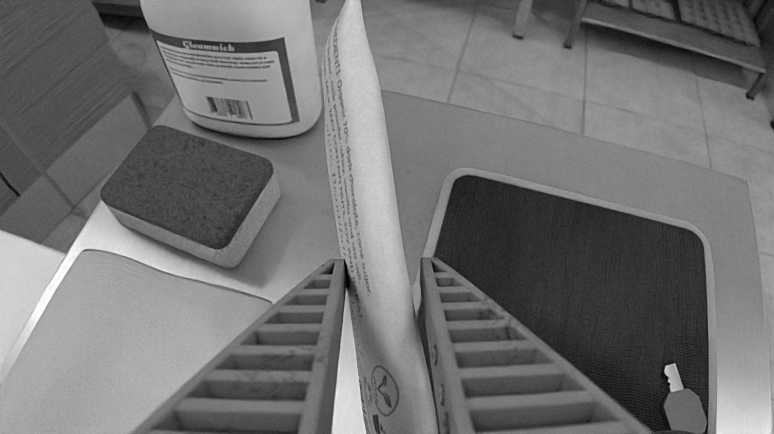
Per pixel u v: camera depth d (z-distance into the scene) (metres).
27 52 0.879
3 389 0.212
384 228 0.119
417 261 0.287
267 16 0.251
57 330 0.232
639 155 0.334
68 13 0.927
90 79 1.060
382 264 0.118
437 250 0.287
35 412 0.207
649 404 0.237
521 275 0.279
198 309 0.260
